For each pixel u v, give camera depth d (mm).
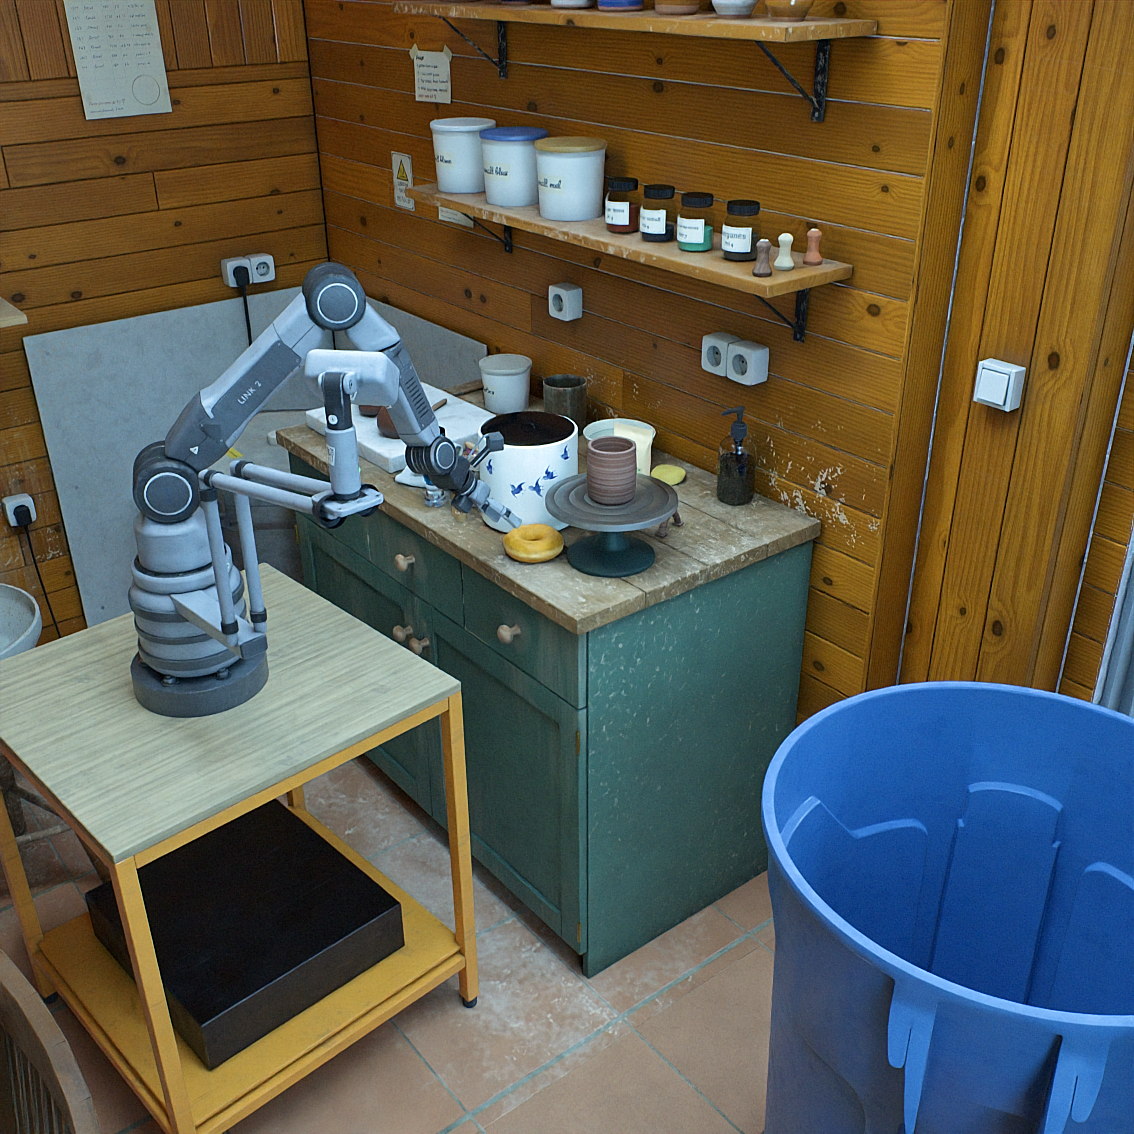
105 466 3183
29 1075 1191
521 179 2366
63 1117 1104
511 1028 2172
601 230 2195
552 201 2258
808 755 1660
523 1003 2223
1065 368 1834
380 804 2734
